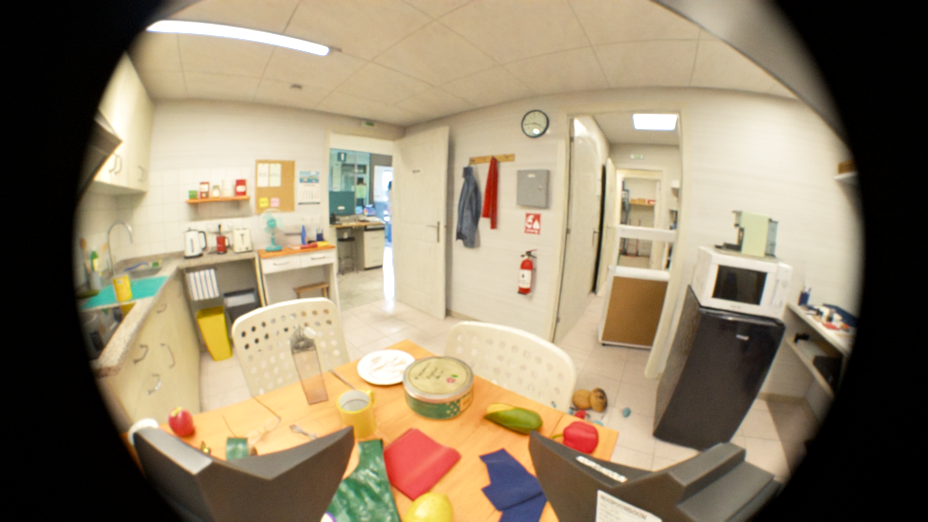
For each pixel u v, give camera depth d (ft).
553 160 6.453
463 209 7.963
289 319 3.002
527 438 1.645
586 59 4.097
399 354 2.717
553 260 6.788
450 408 1.847
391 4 2.763
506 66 4.864
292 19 2.581
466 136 8.119
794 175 2.639
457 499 1.127
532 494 1.105
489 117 7.478
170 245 4.070
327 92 5.769
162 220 3.811
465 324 2.907
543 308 7.161
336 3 2.503
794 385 2.561
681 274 4.726
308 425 1.548
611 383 5.342
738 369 2.422
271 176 6.280
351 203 15.300
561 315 7.192
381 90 6.106
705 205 4.237
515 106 6.879
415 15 3.104
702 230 4.348
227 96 4.424
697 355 2.928
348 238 13.872
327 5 2.497
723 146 3.731
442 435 1.679
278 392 1.821
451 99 6.979
